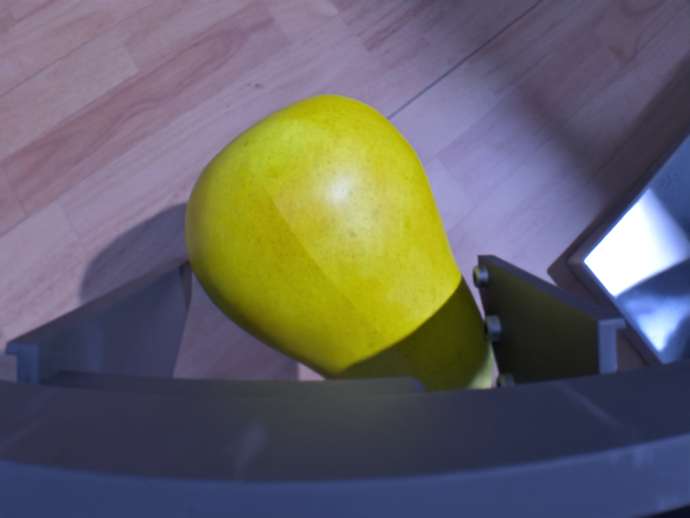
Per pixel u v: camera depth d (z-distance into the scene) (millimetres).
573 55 278
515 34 277
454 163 243
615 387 54
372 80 253
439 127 249
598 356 73
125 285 98
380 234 113
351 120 127
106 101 227
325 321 109
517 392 55
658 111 273
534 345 99
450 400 53
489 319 122
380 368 113
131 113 227
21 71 224
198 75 239
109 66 233
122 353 85
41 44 231
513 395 54
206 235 114
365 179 116
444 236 133
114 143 220
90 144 218
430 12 273
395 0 273
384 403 53
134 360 90
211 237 113
